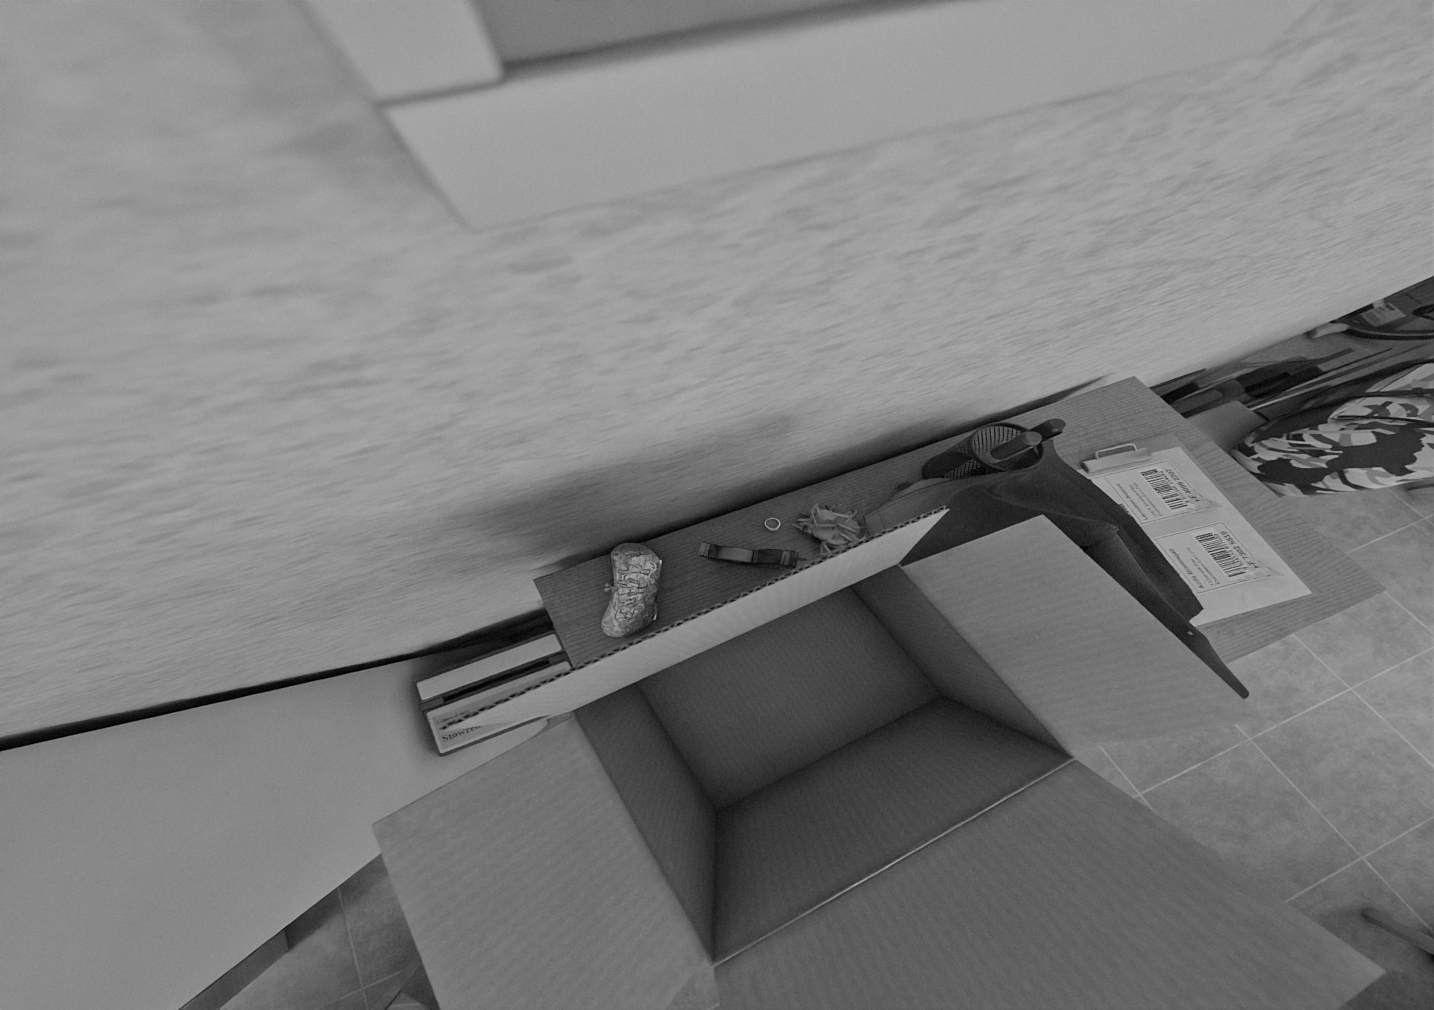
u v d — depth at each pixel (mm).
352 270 88
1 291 71
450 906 183
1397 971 921
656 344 149
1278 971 153
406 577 315
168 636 259
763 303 148
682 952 210
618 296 121
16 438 98
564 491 257
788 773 367
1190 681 223
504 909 190
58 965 311
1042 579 251
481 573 386
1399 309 1465
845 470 538
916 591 288
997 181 130
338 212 77
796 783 347
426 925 176
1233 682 303
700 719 382
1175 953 165
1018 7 73
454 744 698
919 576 282
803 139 83
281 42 57
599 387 162
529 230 93
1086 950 173
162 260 75
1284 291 426
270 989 895
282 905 438
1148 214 182
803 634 410
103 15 50
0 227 64
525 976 181
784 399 239
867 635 410
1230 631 418
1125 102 117
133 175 64
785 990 193
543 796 222
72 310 78
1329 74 136
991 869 209
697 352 163
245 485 144
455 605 493
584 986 187
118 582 177
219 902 400
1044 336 294
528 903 195
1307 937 158
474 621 687
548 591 427
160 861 382
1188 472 478
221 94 59
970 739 305
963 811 241
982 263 173
